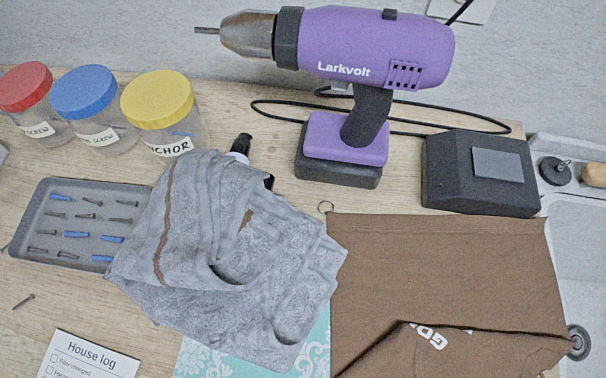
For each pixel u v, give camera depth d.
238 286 0.277
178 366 0.305
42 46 0.489
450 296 0.339
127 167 0.418
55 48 0.491
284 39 0.246
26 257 0.353
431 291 0.341
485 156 0.373
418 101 0.477
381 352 0.299
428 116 0.465
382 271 0.352
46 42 0.480
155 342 0.316
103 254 0.359
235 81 0.504
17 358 0.299
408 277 0.349
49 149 0.433
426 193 0.380
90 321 0.323
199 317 0.270
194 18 0.412
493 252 0.362
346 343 0.316
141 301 0.290
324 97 0.481
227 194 0.328
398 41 0.232
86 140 0.389
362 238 0.371
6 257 0.354
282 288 0.321
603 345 0.618
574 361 0.607
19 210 0.385
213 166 0.346
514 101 0.441
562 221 0.492
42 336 0.313
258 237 0.316
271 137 0.444
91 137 0.382
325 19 0.237
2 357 0.297
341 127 0.367
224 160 0.357
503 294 0.339
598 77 0.373
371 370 0.293
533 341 0.302
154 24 0.428
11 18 0.438
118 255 0.305
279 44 0.249
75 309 0.329
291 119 0.453
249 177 0.345
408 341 0.299
